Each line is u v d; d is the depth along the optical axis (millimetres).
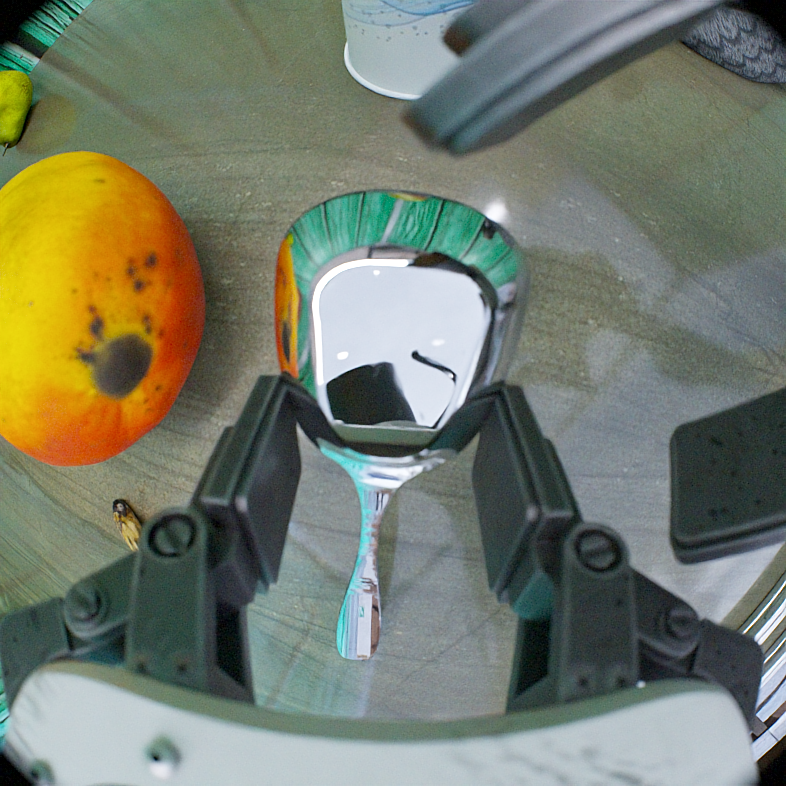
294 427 95
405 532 178
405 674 190
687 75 131
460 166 156
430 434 80
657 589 53
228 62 156
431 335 76
